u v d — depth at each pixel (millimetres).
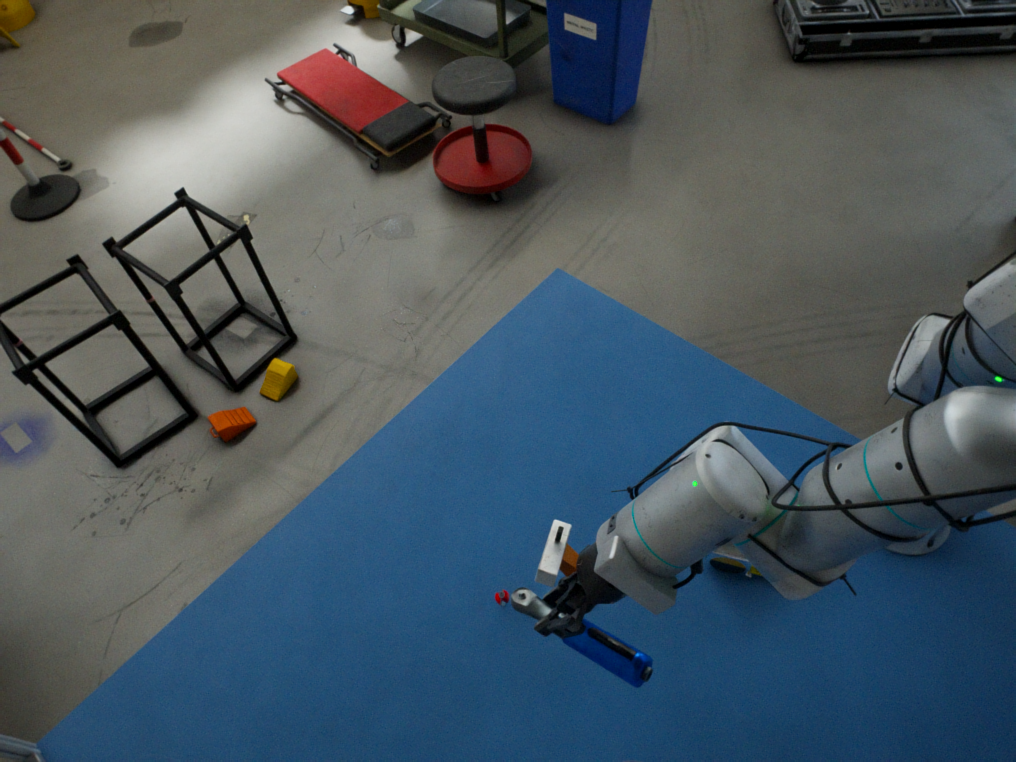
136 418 2462
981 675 1059
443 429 1375
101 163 3324
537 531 1240
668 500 776
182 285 2821
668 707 1064
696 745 1033
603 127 3211
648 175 3001
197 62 3779
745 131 3123
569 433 1349
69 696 1939
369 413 2405
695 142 3104
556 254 2773
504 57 3206
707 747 1030
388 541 1249
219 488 2279
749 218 2811
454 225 2909
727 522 742
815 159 2984
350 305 2695
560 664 1111
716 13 3692
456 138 3106
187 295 2788
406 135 3095
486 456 1333
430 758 1048
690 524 760
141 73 3755
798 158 2995
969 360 721
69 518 2256
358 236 2912
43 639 2036
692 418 1349
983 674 1060
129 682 1142
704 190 2923
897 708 1042
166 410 2473
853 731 1029
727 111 3213
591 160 3084
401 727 1075
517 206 2948
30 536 2229
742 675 1083
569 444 1336
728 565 1147
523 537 1236
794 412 1341
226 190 3144
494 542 1234
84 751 1087
